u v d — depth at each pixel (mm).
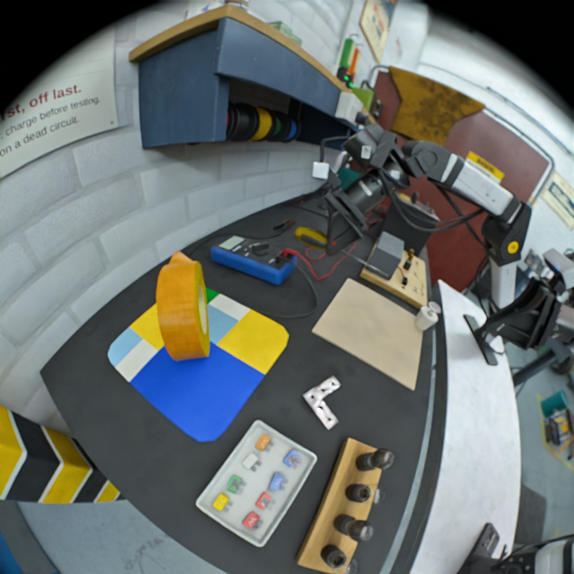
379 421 287
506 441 318
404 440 275
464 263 1061
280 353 327
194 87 119
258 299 385
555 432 1263
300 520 200
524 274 1861
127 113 140
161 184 308
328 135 503
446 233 1004
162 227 382
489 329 244
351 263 520
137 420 230
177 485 199
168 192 336
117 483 179
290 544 182
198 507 190
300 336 352
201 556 156
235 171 460
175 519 175
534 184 425
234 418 260
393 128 681
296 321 369
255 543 168
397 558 221
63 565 340
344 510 198
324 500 208
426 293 520
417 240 595
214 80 110
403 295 462
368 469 208
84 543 496
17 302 152
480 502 238
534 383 1810
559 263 112
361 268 515
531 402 1586
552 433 1224
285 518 200
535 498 877
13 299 144
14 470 115
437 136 589
